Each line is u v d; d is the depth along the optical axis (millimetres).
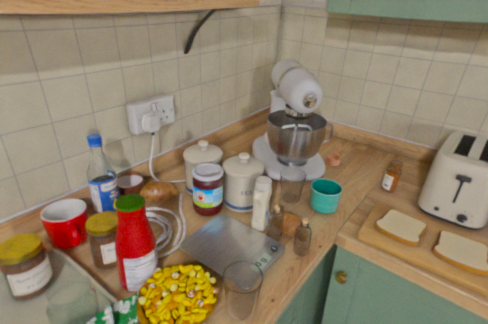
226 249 830
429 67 1210
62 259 801
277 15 1440
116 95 945
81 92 867
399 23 1216
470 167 919
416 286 899
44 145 839
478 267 817
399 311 968
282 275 792
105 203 902
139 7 707
